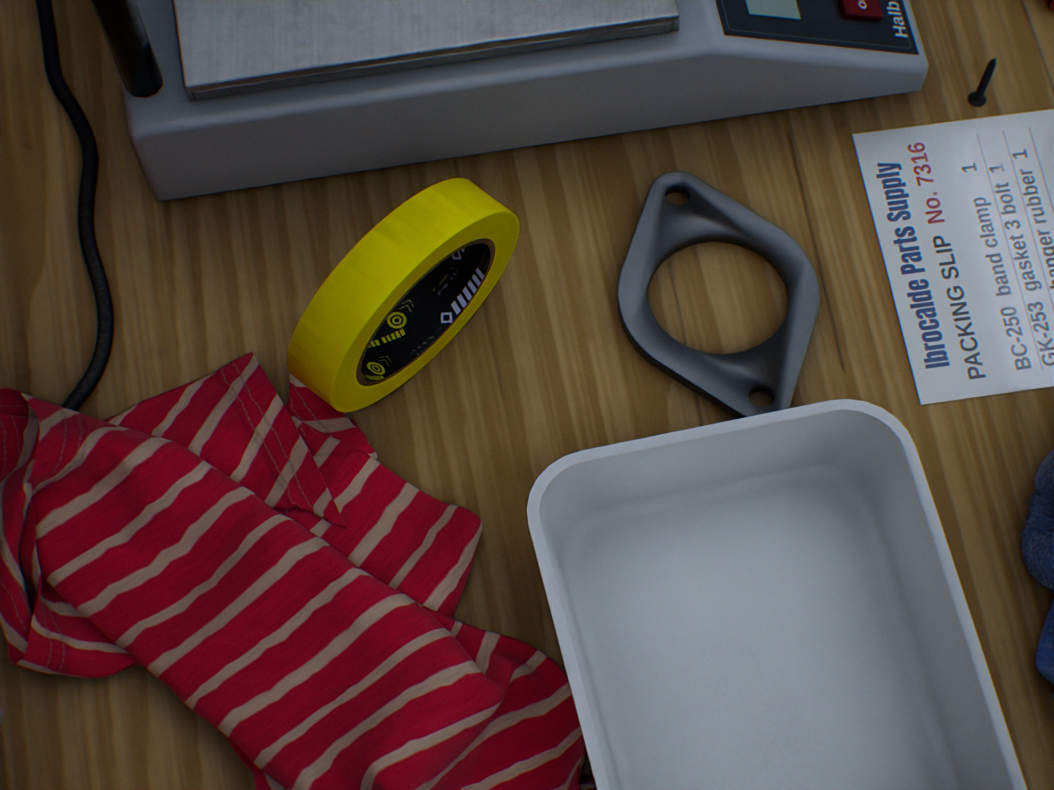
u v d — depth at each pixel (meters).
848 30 0.914
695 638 0.870
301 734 0.831
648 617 0.873
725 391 0.902
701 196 0.934
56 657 0.854
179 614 0.864
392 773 0.802
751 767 0.851
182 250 0.937
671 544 0.884
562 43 0.869
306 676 0.846
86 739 0.861
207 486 0.876
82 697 0.867
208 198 0.946
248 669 0.850
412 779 0.804
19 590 0.856
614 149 0.954
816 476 0.893
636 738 0.856
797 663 0.866
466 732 0.826
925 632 0.852
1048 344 0.918
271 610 0.853
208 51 0.858
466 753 0.841
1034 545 0.863
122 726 0.863
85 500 0.879
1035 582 0.882
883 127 0.957
